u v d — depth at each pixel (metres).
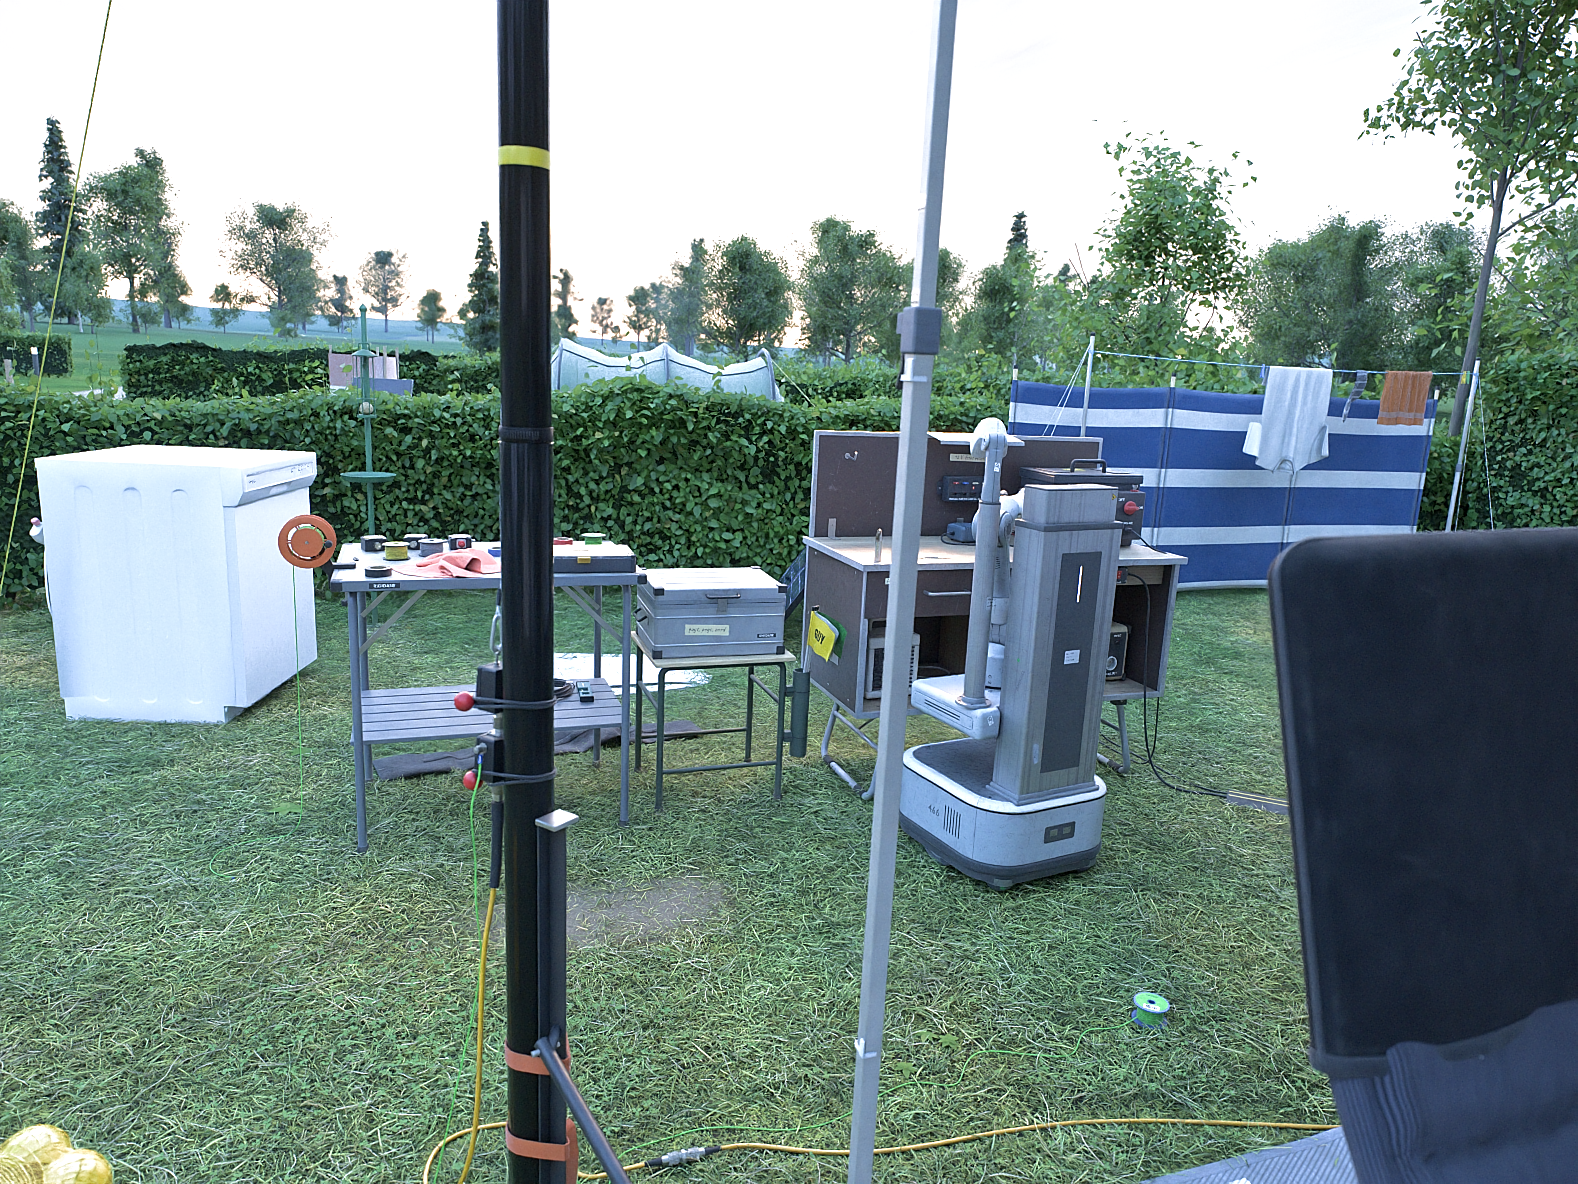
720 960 2.286
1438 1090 0.767
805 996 2.152
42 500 3.373
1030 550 2.487
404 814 2.918
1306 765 0.771
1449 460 7.286
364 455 4.978
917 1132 1.789
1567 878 0.844
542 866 1.399
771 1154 1.722
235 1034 1.967
